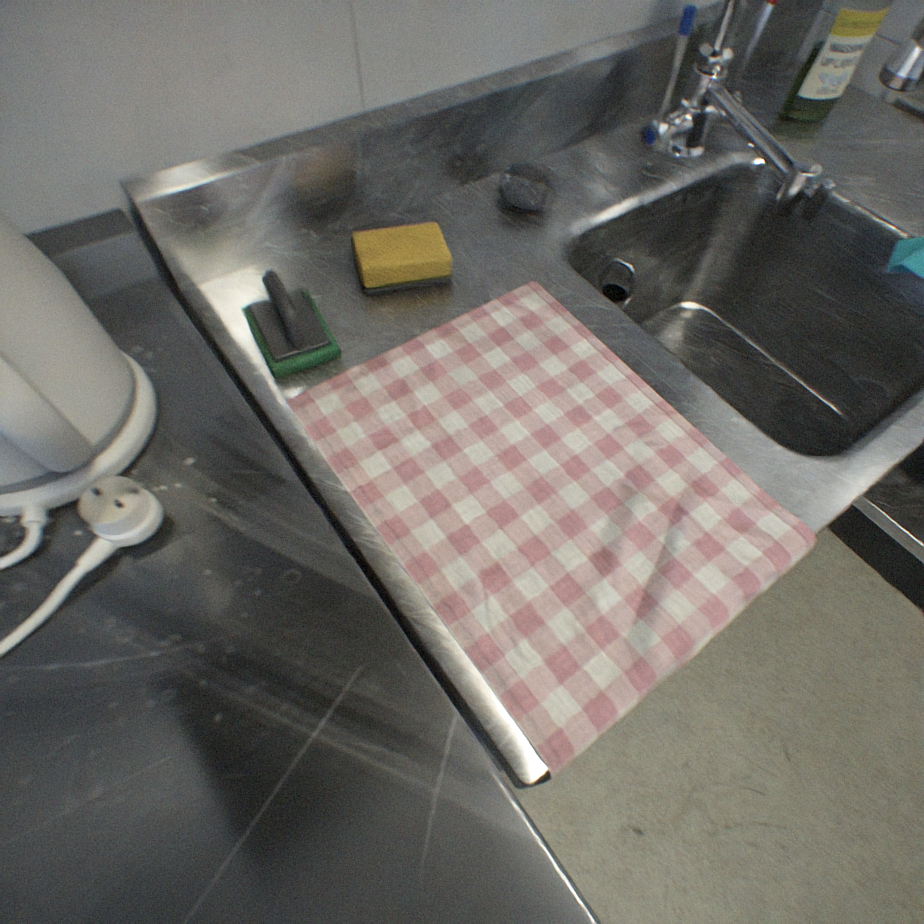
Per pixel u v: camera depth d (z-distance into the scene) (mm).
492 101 643
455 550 449
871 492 1312
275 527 418
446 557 446
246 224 569
